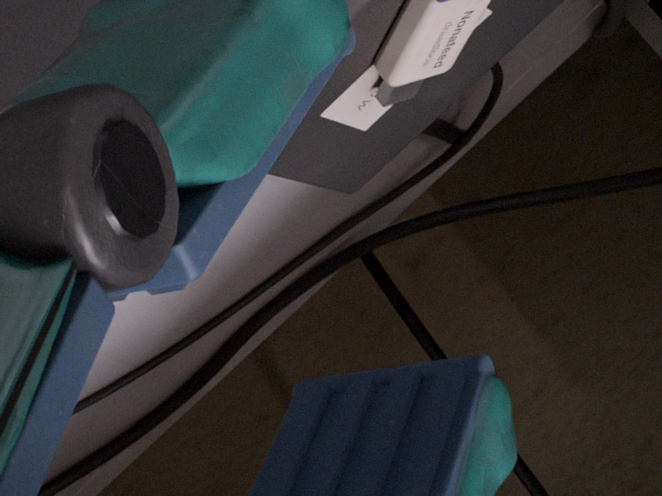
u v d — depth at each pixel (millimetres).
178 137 117
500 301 705
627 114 681
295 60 135
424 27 382
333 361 744
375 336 734
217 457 772
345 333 742
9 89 315
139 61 126
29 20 301
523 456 694
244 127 125
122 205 105
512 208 560
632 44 682
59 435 97
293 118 135
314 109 406
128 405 612
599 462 677
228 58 127
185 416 782
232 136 123
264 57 131
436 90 442
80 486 657
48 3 300
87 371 101
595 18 571
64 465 625
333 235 585
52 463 615
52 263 102
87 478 654
